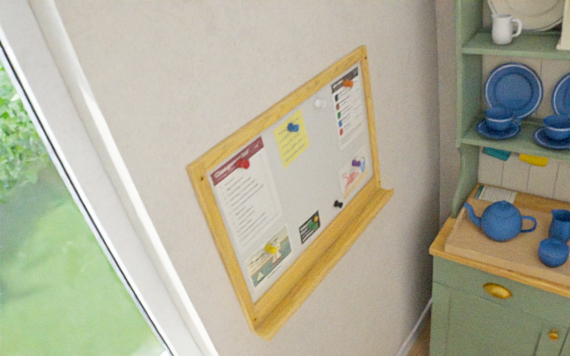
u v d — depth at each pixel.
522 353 1.421
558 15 1.124
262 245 0.942
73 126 0.660
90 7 0.556
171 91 0.690
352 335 1.461
